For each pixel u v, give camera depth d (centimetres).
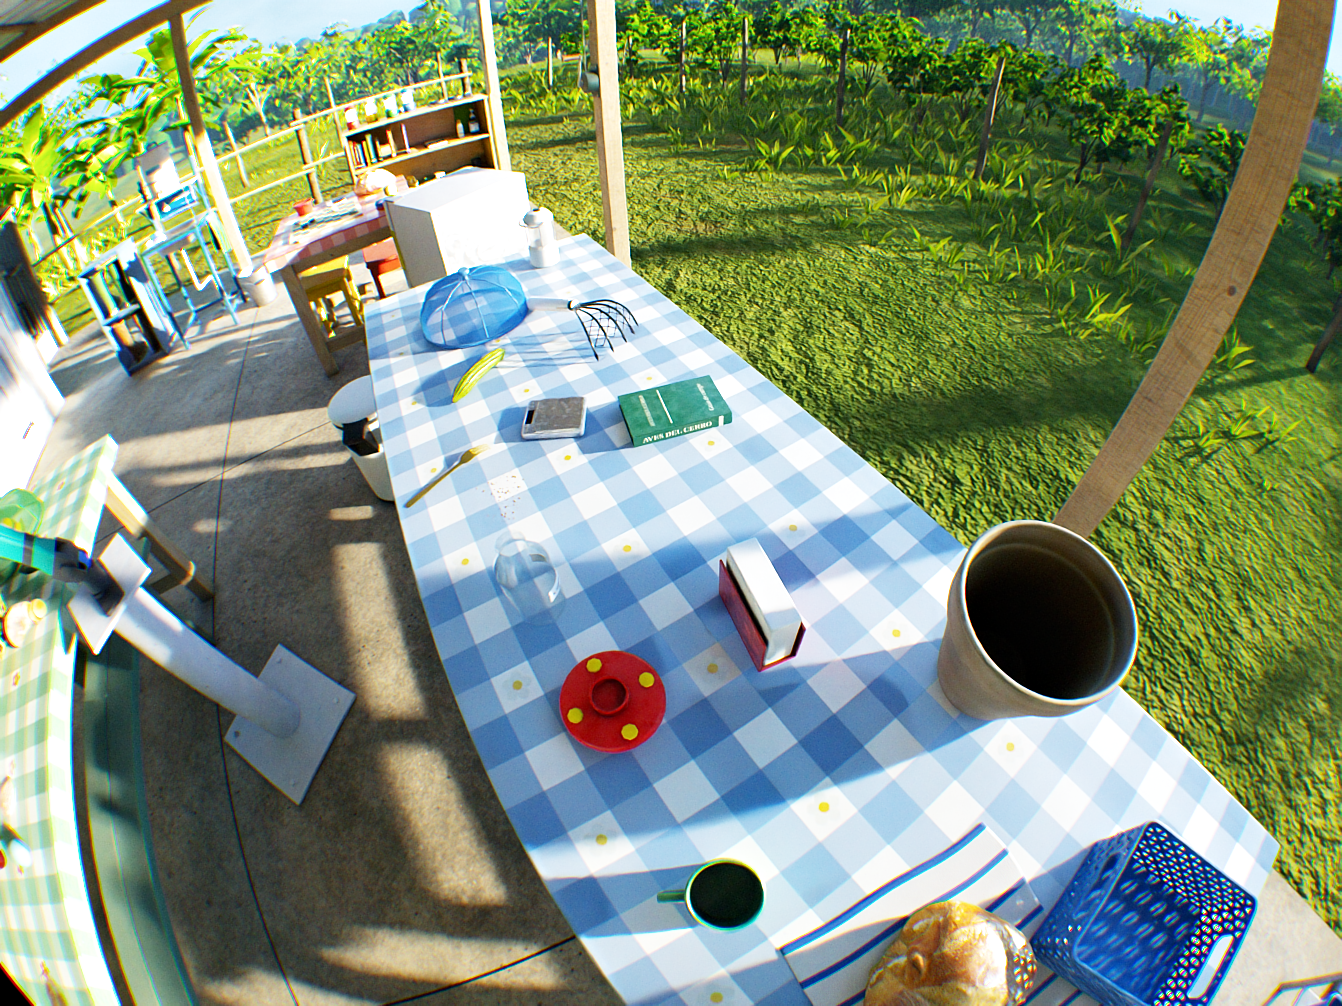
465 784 107.2
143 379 235.1
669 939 40.0
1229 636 130.6
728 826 50.8
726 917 42.0
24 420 156.0
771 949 39.2
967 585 61.3
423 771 107.8
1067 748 54.4
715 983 36.0
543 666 65.6
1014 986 27.1
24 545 37.4
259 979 46.0
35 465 162.7
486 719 59.0
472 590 73.7
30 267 219.5
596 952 38.1
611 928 40.6
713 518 85.8
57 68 100.1
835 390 233.7
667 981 36.0
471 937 76.6
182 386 228.5
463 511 84.9
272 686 115.1
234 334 271.3
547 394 108.7
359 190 230.3
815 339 263.9
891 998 29.9
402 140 326.0
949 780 53.6
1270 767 88.9
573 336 125.1
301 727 108.0
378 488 170.1
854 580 77.1
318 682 119.8
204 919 51.8
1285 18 29.3
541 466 93.4
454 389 106.0
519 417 103.2
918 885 43.7
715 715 61.6
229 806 83.1
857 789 53.8
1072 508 96.5
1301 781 79.4
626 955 38.2
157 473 174.8
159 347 253.7
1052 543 59.3
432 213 172.1
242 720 103.9
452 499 86.8
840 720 60.9
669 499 88.6
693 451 97.1
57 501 71.4
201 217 235.9
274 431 201.9
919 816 50.5
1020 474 196.0
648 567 78.5
